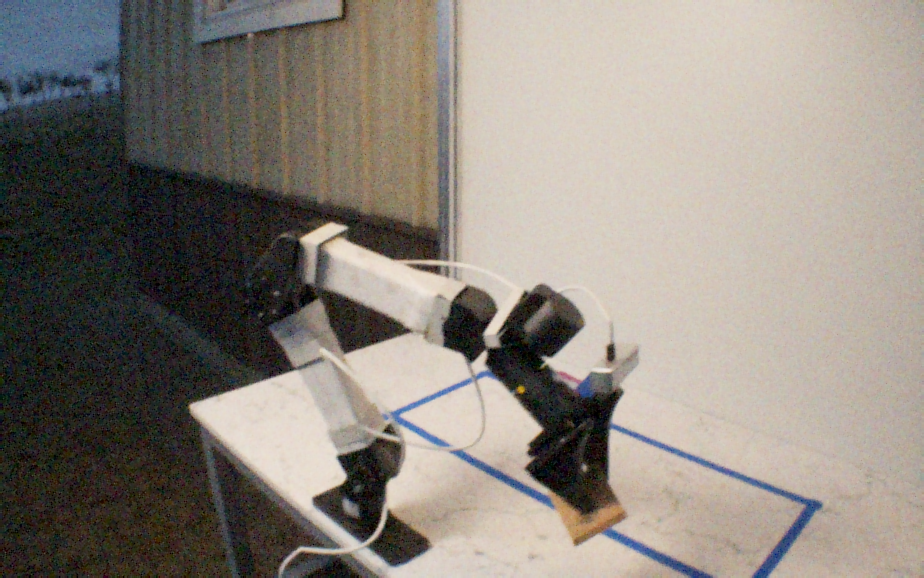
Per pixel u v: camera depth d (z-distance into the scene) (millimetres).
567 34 1302
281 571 842
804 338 1073
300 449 1139
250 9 2240
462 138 1580
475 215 1603
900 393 944
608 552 877
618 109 1259
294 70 2134
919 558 745
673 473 1059
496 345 746
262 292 828
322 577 1550
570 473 739
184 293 3263
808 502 941
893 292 932
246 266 2666
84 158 12155
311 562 1558
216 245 2847
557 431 760
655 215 1252
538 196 1452
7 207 7205
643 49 1187
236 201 2621
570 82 1325
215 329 3044
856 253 973
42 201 7379
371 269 795
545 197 1439
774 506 944
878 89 878
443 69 1526
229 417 1238
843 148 952
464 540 912
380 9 1772
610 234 1337
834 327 1026
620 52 1225
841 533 851
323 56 2004
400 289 787
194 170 2876
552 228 1443
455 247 1653
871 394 988
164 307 3551
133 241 3697
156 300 3625
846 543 826
